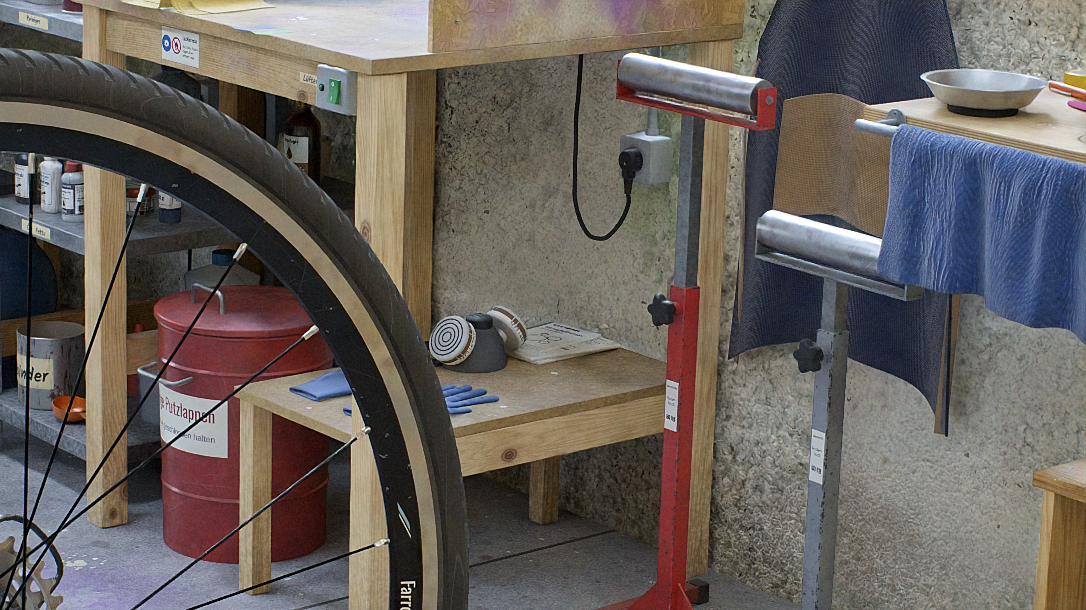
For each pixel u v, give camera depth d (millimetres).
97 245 4152
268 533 3990
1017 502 3678
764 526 4068
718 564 4157
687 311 3717
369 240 3605
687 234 3691
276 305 4130
